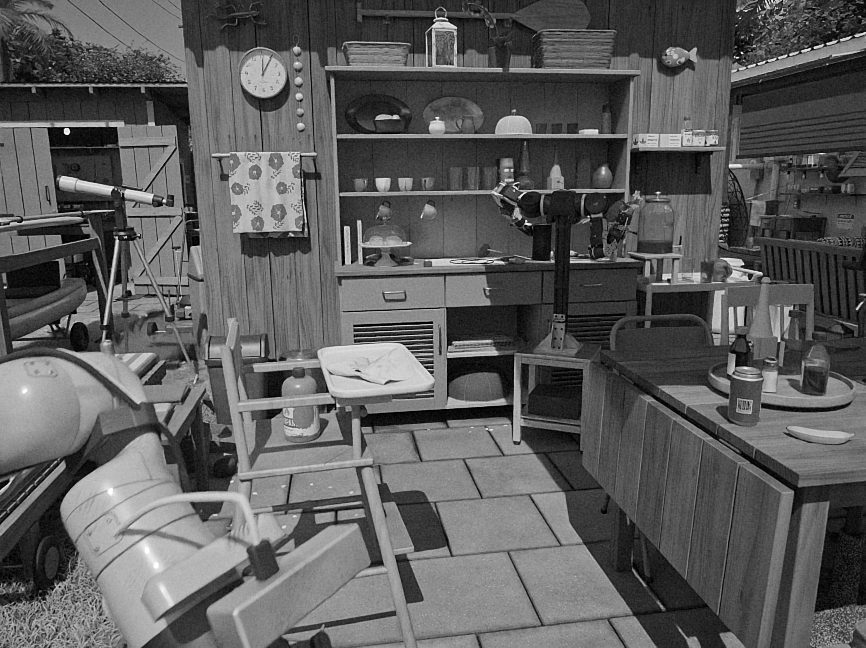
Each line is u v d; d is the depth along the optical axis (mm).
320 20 3357
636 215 3833
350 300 3230
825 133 4467
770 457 1245
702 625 1857
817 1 24828
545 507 2560
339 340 3727
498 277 3317
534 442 3213
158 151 7345
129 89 7398
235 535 377
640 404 1713
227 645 302
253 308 3619
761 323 1918
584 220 3491
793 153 4789
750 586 1257
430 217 3401
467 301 3319
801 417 1451
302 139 3467
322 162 3508
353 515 2518
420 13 3379
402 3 3399
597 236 2922
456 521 2464
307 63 3391
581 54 3335
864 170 6988
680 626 1855
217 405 3410
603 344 3590
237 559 367
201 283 4766
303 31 3355
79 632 1796
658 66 3667
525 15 3465
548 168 3679
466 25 3467
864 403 1533
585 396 2989
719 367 1748
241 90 3373
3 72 36508
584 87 3612
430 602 1983
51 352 426
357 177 3535
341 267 3317
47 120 7264
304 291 3638
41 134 7287
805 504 1230
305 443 1745
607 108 3485
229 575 383
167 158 7328
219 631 303
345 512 2542
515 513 2518
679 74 3693
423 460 3019
